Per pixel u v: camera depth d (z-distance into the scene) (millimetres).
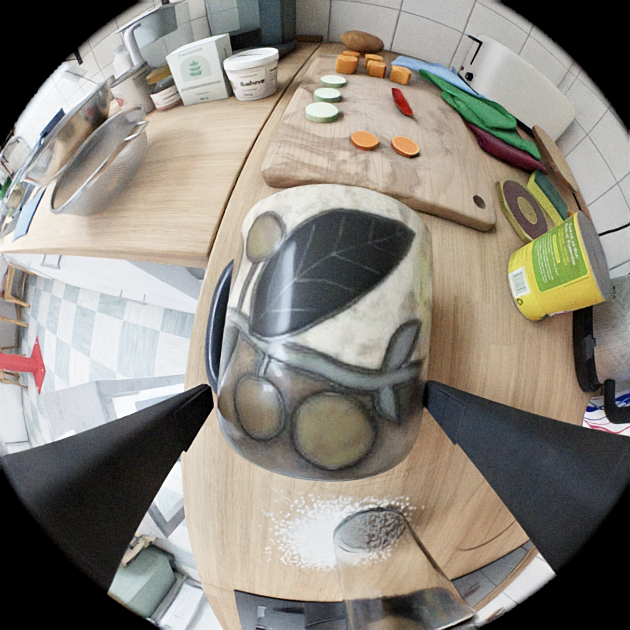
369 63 193
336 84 196
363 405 67
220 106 215
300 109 189
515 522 125
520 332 171
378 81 213
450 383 162
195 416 72
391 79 213
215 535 127
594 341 132
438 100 212
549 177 230
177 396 71
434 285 175
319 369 67
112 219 179
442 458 150
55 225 179
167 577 478
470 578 98
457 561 117
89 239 175
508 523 126
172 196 184
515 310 175
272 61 161
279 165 171
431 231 185
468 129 226
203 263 193
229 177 189
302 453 63
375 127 186
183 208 182
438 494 142
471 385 162
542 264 131
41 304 1012
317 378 67
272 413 67
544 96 127
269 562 123
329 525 135
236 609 86
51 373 918
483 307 174
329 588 113
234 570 115
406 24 185
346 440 64
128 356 1009
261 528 133
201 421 76
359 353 69
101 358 992
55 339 976
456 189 175
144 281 424
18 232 172
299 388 67
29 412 761
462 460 149
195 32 194
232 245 176
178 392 856
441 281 176
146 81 159
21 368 644
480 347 168
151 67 170
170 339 1041
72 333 1001
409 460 150
